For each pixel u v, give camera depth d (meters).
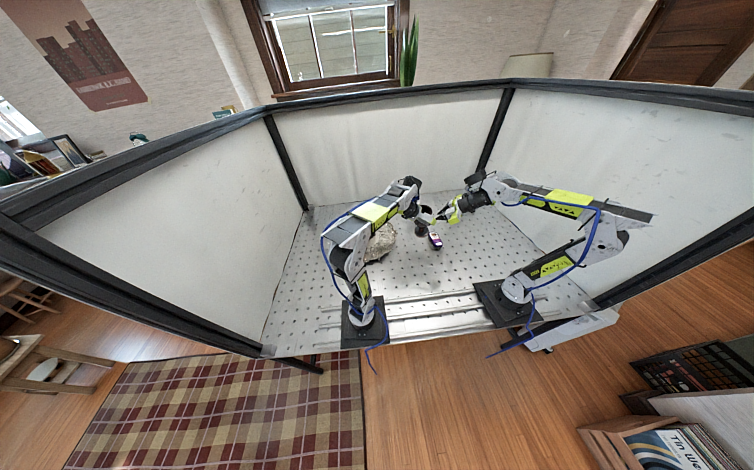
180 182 0.432
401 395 1.033
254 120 0.715
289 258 0.949
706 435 0.596
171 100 0.956
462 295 0.714
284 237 0.946
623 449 0.660
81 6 0.663
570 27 0.948
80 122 0.954
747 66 1.599
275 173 0.935
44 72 0.779
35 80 0.791
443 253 0.884
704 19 1.213
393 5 1.012
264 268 0.742
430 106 0.921
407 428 0.928
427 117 0.956
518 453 0.821
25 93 0.816
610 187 0.562
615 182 0.548
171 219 0.399
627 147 0.507
